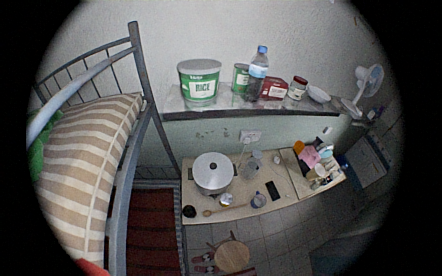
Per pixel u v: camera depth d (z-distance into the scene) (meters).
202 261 0.895
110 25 0.262
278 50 0.445
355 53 0.385
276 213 1.291
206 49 0.432
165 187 1.065
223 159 0.744
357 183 1.262
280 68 0.515
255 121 0.779
